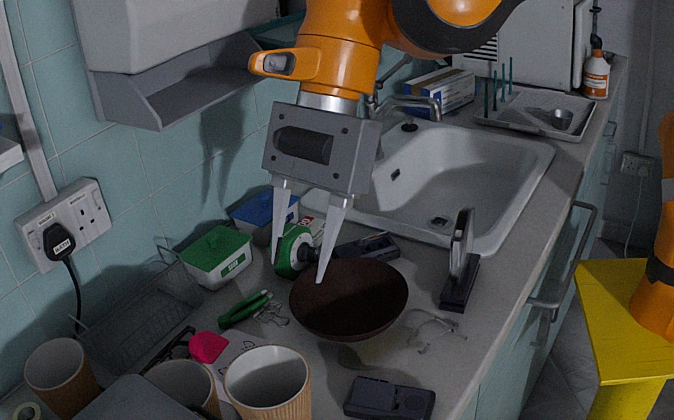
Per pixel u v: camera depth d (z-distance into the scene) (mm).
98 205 745
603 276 1001
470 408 811
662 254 801
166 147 895
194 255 898
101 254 823
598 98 1469
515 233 953
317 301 834
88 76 717
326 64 496
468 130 1327
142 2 590
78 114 729
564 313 1736
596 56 1428
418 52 507
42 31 637
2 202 646
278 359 633
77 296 732
